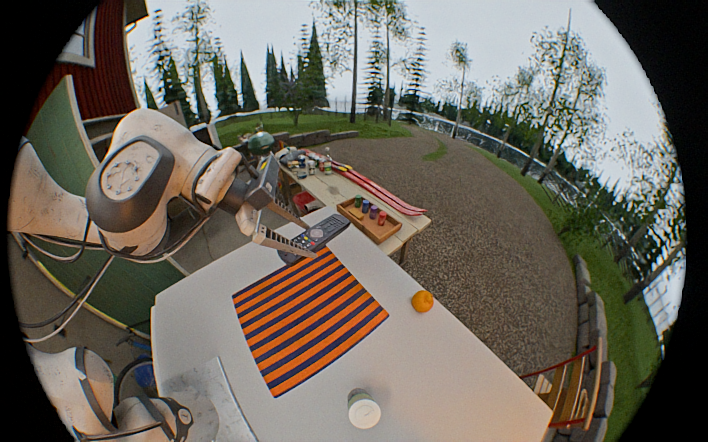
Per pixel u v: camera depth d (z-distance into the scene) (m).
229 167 0.141
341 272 0.549
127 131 0.062
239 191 0.200
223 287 0.482
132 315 0.545
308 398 0.284
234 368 0.309
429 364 0.338
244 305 0.444
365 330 0.415
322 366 0.343
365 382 0.318
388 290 0.506
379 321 0.432
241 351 0.347
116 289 0.397
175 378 0.225
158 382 0.197
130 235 0.078
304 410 0.261
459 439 0.170
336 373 0.334
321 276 0.536
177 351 0.293
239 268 0.544
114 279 0.371
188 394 0.190
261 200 0.176
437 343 0.377
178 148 0.119
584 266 1.082
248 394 0.268
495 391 0.239
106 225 0.051
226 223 1.920
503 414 0.179
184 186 0.139
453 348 0.360
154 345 0.276
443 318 0.429
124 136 0.060
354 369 0.342
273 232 0.242
